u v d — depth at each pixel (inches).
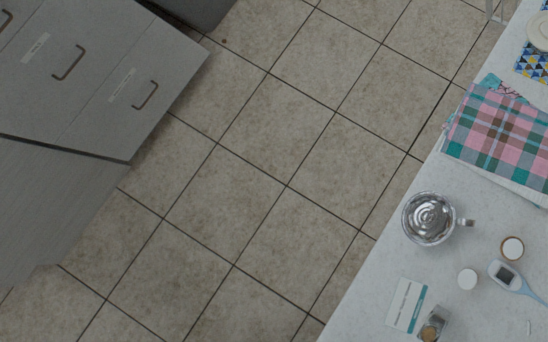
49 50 50.89
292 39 78.87
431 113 75.87
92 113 59.61
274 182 72.49
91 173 66.32
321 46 78.57
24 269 63.40
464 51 78.72
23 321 66.42
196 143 73.88
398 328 34.35
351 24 79.70
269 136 74.38
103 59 57.43
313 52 78.26
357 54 78.29
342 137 74.54
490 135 37.64
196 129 74.53
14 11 45.89
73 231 68.25
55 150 59.44
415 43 78.97
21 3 46.13
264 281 68.63
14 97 49.79
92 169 66.16
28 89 50.77
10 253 60.28
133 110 65.38
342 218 71.23
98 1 53.34
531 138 37.65
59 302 67.24
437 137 74.79
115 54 58.62
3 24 44.39
